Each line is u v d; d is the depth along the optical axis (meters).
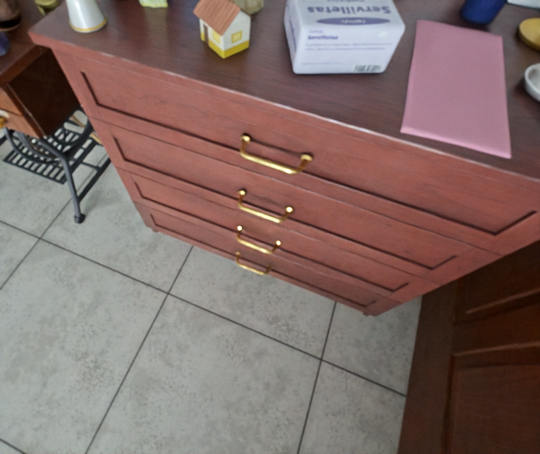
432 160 0.428
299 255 0.894
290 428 0.964
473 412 0.717
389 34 0.430
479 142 0.416
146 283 1.176
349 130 0.440
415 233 0.599
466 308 0.888
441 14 0.568
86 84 0.612
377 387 1.021
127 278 1.185
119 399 0.995
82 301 1.141
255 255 1.031
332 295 1.037
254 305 1.142
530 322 0.658
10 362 1.041
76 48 0.516
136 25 0.540
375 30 0.425
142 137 0.691
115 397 0.997
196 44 0.516
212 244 1.102
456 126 0.429
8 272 1.190
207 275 1.194
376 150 0.471
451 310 0.946
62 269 1.198
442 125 0.430
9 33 0.672
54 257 1.221
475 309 0.855
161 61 0.494
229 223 0.904
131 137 0.708
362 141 0.467
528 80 0.460
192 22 0.546
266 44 0.519
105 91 0.619
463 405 0.755
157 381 1.021
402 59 0.504
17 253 1.227
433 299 1.072
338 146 0.493
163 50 0.508
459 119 0.436
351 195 0.579
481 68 0.492
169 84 0.524
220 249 1.107
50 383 1.014
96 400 0.993
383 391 1.016
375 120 0.438
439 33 0.534
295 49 0.460
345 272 0.872
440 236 0.577
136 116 0.645
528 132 0.431
